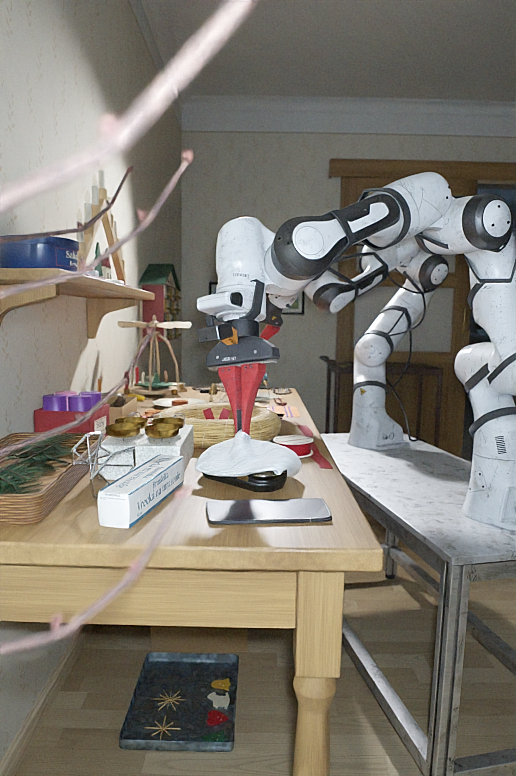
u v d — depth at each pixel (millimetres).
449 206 1057
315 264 878
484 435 1186
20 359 1271
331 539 688
